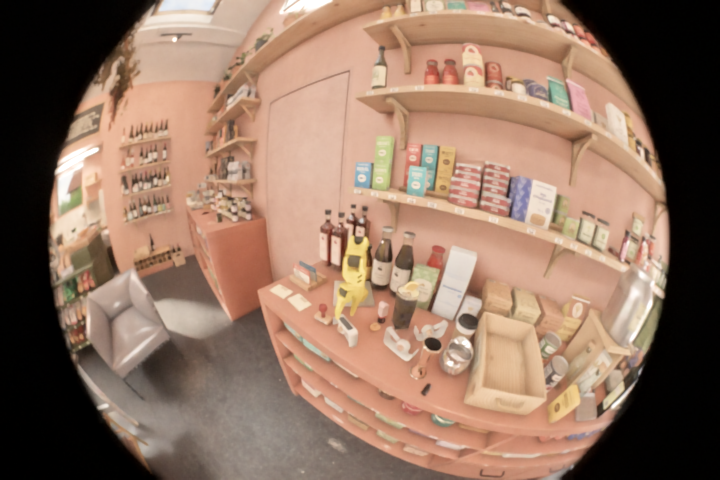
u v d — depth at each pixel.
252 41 1.225
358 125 0.868
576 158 0.316
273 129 1.279
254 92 1.254
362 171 0.714
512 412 0.214
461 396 0.309
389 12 0.399
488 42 0.350
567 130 0.282
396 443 0.611
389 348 0.473
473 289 0.750
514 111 0.383
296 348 0.670
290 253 1.524
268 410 0.815
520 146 0.487
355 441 0.705
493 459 0.240
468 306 0.528
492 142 0.553
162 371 0.686
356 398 0.493
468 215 0.512
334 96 0.892
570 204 0.406
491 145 0.559
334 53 0.790
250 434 0.604
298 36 0.785
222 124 1.661
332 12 0.555
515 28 0.183
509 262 0.627
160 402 0.436
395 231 0.902
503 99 0.345
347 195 1.027
